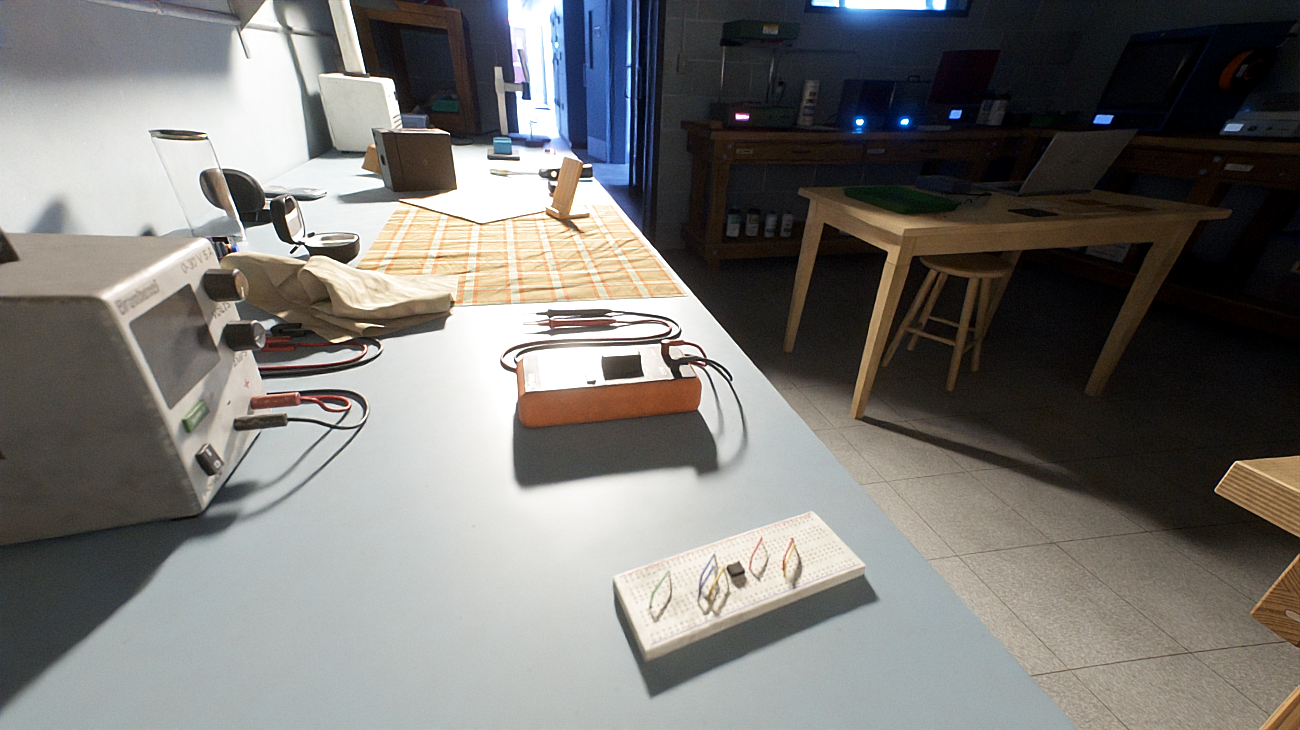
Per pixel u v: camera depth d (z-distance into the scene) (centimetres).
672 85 361.7
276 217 85.1
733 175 399.4
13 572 37.2
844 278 369.3
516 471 46.0
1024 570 153.6
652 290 86.1
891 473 185.9
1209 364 274.0
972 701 31.6
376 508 41.8
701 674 31.6
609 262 97.8
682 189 394.5
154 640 33.1
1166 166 315.3
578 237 111.3
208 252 43.1
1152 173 320.9
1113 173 388.2
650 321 75.4
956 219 187.6
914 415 219.3
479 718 29.2
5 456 35.5
